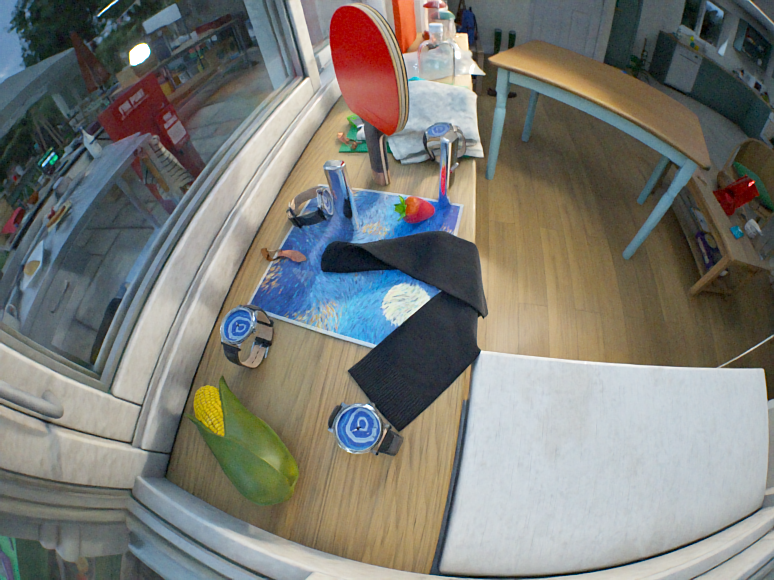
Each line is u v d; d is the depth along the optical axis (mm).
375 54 244
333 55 313
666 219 1415
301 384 298
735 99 1901
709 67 1854
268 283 365
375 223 392
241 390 301
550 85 1007
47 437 122
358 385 292
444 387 279
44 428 122
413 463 248
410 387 282
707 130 2040
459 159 446
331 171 304
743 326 955
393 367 294
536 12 2260
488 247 1453
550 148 1825
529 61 1058
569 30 2297
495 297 1314
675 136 728
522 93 2291
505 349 1190
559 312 1234
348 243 366
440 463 245
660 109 841
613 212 1484
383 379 290
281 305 347
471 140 432
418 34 874
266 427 257
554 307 1249
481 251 1446
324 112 562
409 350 300
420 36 856
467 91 435
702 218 1230
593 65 1075
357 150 481
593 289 1263
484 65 2701
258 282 370
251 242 410
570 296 1264
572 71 1005
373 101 307
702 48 1883
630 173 1649
